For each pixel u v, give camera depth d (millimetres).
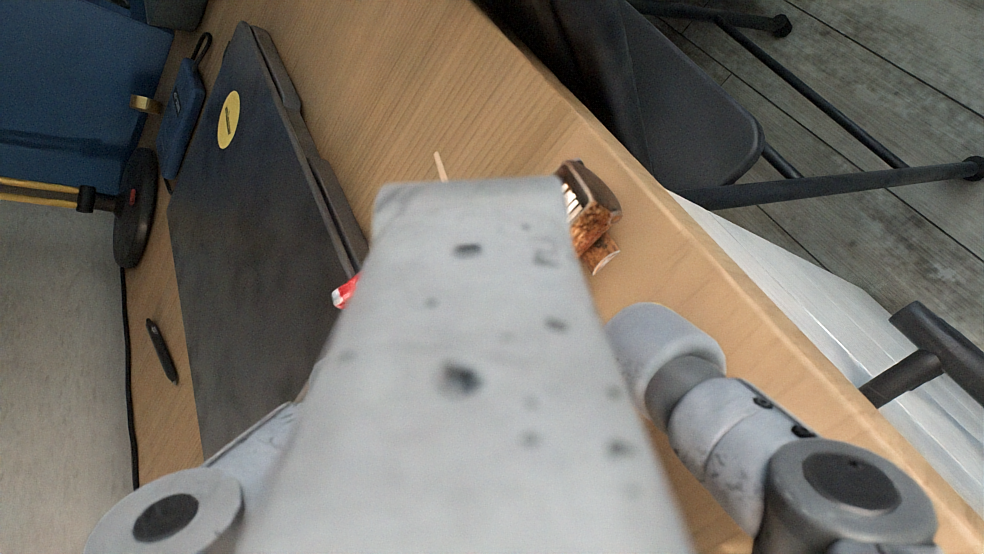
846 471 79
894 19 742
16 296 620
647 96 491
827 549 72
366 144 290
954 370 172
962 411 369
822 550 72
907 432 199
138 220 604
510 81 215
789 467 80
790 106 826
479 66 230
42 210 721
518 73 212
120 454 568
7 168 682
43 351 595
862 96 758
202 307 384
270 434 93
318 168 300
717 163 436
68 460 536
